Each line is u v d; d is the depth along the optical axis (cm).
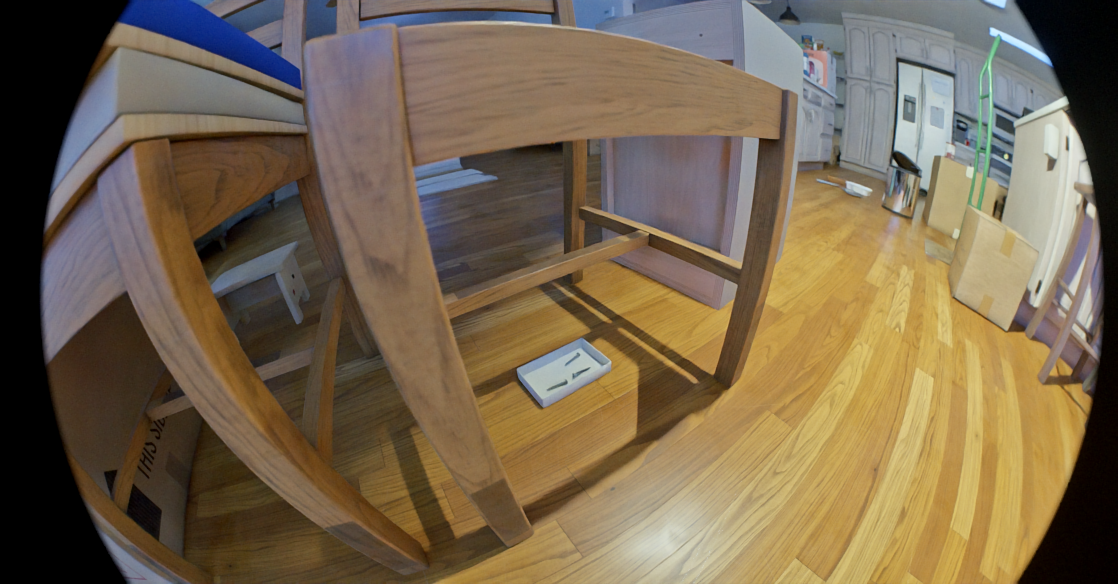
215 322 9.8
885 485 25.3
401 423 43.4
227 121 11.3
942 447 25.0
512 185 181.1
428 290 13.1
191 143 8.1
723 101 20.4
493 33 10.5
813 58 213.7
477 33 10.1
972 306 51.0
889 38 186.0
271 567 18.4
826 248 92.4
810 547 22.7
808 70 194.2
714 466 35.6
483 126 12.3
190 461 25.2
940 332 47.6
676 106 17.9
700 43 44.1
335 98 7.8
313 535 24.9
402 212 11.2
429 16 357.9
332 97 7.7
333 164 8.8
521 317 67.0
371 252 11.0
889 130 255.6
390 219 11.0
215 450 30.5
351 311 49.7
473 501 20.9
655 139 64.5
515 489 35.0
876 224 120.2
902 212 138.4
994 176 129.1
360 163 9.4
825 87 219.4
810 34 318.1
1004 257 36.1
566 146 60.1
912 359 43.3
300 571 19.8
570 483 35.7
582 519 31.4
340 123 8.3
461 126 11.8
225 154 12.4
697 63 17.4
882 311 58.8
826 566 19.8
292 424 15.0
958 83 135.3
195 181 9.0
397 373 13.6
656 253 74.4
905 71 185.7
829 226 112.8
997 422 20.7
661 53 15.5
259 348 58.0
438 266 91.1
